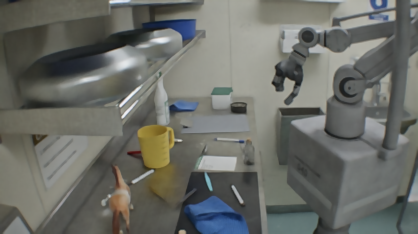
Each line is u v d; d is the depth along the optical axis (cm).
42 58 68.9
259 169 113.7
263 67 191.1
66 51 77.3
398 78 82.1
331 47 96.6
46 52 78.8
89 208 93.1
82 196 95.6
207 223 83.8
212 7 181.4
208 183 104.6
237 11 181.0
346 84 96.1
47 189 77.5
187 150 131.3
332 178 96.0
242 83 195.7
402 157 97.6
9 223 50.6
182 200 96.9
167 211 92.2
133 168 118.0
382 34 92.6
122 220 87.9
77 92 54.7
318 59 186.2
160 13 185.0
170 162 121.9
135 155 128.4
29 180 69.9
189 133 147.5
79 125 52.2
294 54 102.6
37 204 72.3
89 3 44.9
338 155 92.3
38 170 74.4
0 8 45.9
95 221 86.9
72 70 55.1
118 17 132.8
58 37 84.7
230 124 155.5
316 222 210.9
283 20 180.3
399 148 89.9
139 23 163.2
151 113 176.9
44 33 77.0
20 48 66.6
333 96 102.5
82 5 45.0
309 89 193.1
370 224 199.5
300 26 180.1
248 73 193.2
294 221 214.9
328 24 178.2
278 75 103.7
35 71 56.1
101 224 85.7
